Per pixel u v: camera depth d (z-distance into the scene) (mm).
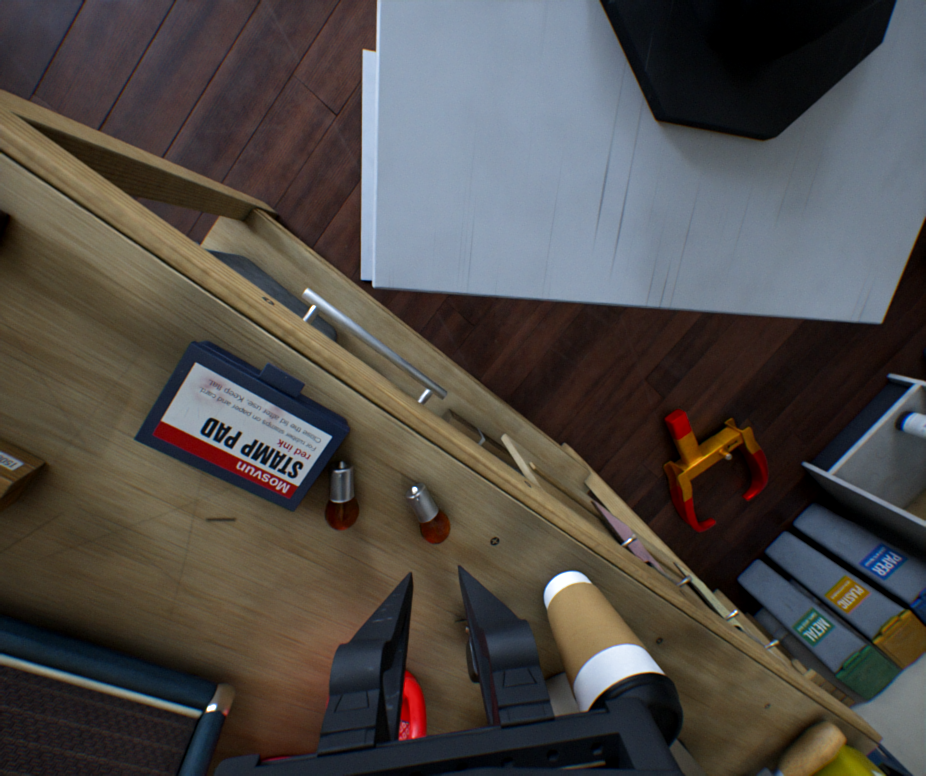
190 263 202
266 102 910
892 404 1553
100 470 225
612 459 1439
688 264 264
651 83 216
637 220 248
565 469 1161
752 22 196
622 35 210
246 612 274
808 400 1543
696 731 441
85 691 232
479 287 241
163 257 199
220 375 206
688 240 259
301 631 289
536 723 126
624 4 201
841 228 280
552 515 302
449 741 122
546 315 1212
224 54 869
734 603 1852
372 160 978
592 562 327
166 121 884
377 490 265
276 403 216
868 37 232
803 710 475
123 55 836
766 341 1413
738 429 1427
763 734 474
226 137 915
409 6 191
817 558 1612
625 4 201
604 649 250
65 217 186
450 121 210
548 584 321
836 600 1496
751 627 1615
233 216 740
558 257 245
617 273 256
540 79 212
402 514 275
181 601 261
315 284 867
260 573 267
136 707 241
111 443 222
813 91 235
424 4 192
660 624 370
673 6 206
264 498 232
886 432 1531
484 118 213
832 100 249
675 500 1558
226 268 224
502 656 143
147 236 195
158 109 875
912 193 283
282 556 266
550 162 227
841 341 1483
